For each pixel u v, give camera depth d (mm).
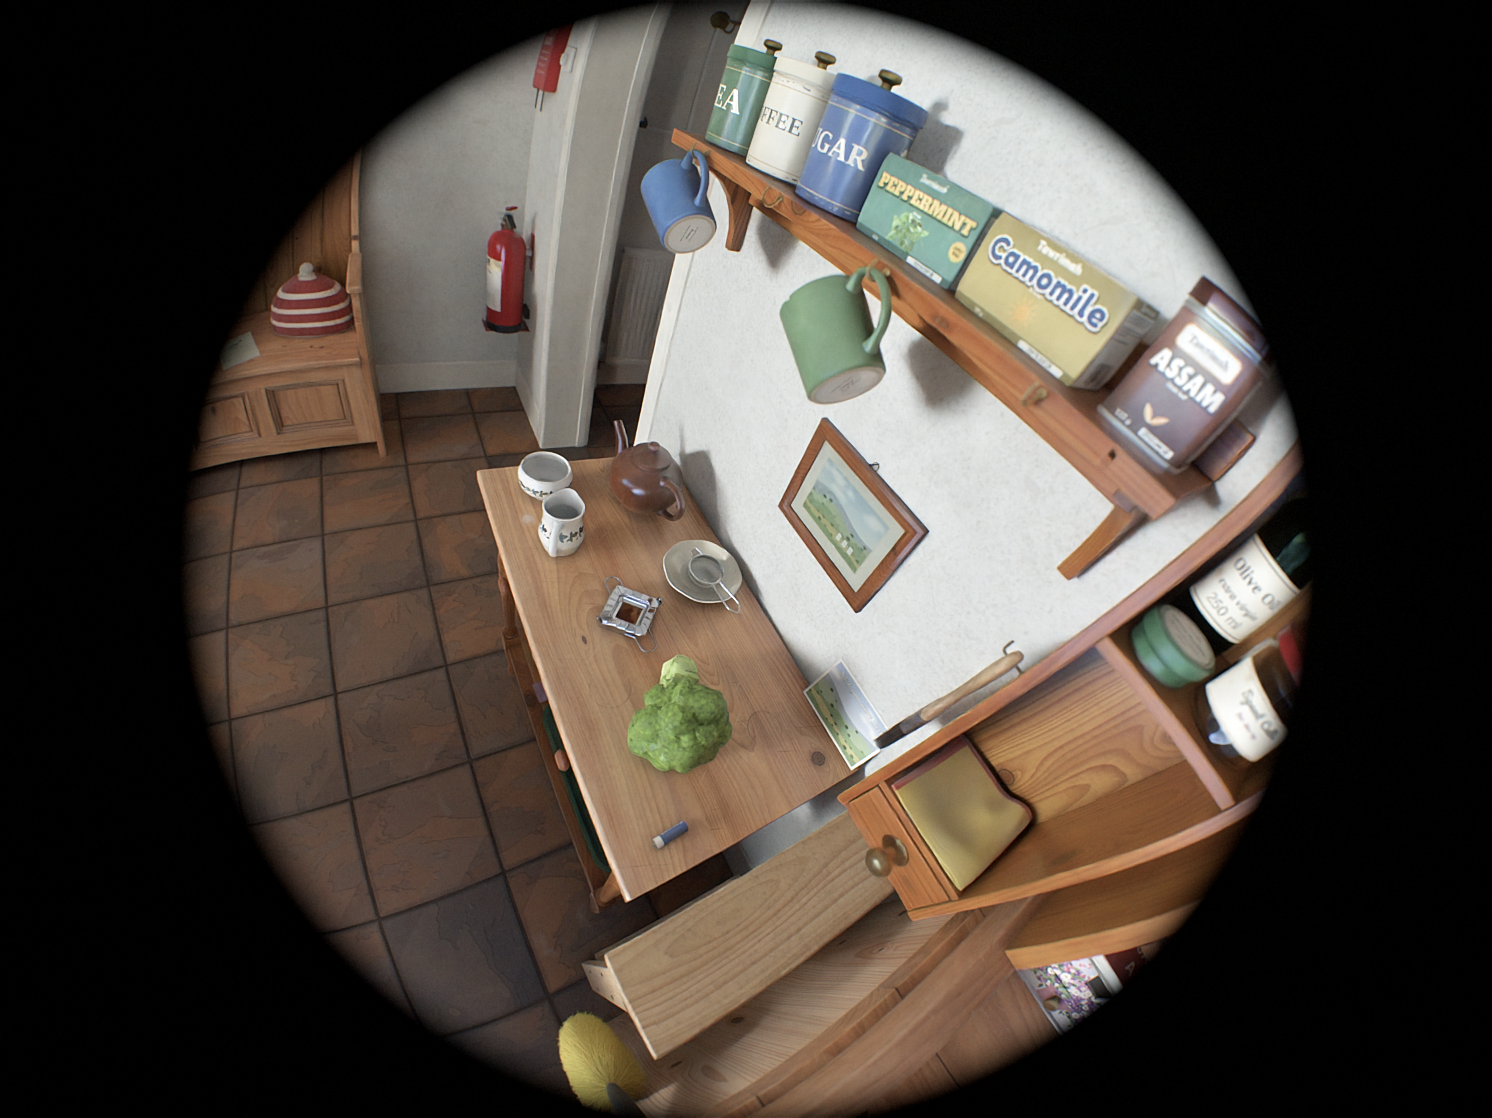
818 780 747
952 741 581
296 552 1455
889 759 742
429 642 1441
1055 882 368
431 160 1484
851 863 641
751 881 604
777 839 1081
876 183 447
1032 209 424
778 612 907
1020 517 508
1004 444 506
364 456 1794
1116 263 379
